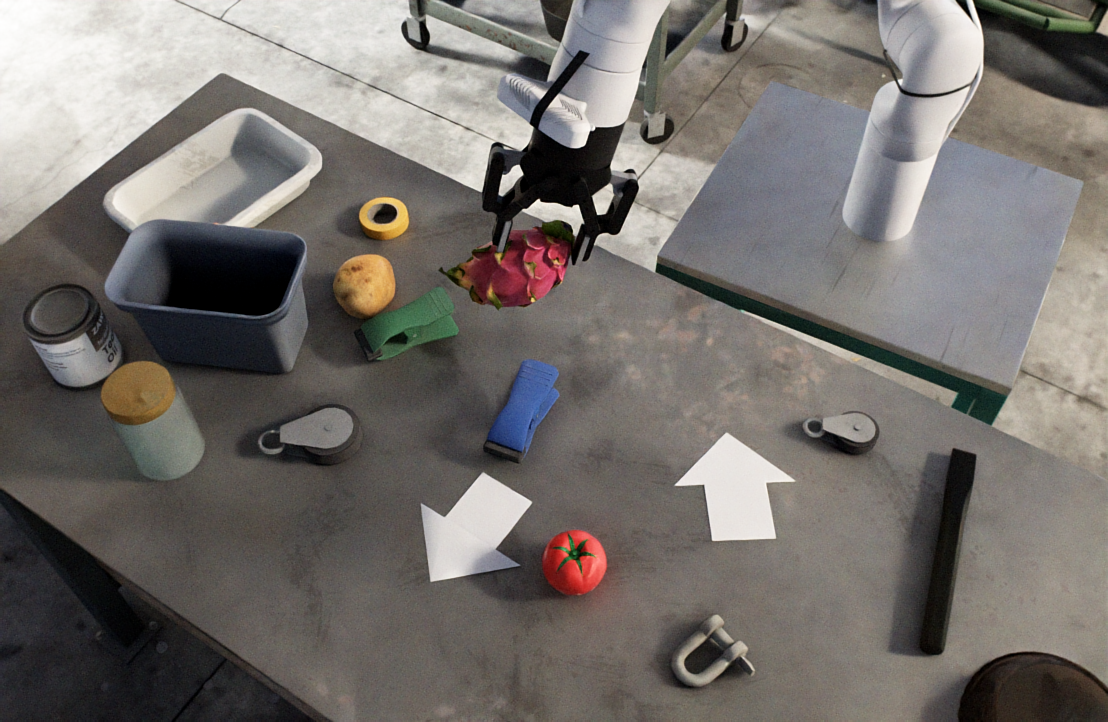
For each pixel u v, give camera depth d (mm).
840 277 1422
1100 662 1105
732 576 1169
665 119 2747
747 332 1369
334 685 1103
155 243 1313
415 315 1333
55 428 1294
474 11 2927
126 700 1948
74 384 1317
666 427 1285
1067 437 2257
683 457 1259
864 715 1078
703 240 1464
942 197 1507
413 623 1142
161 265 1336
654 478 1243
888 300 1397
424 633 1135
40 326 1264
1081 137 2806
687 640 1112
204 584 1171
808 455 1259
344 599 1159
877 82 2943
